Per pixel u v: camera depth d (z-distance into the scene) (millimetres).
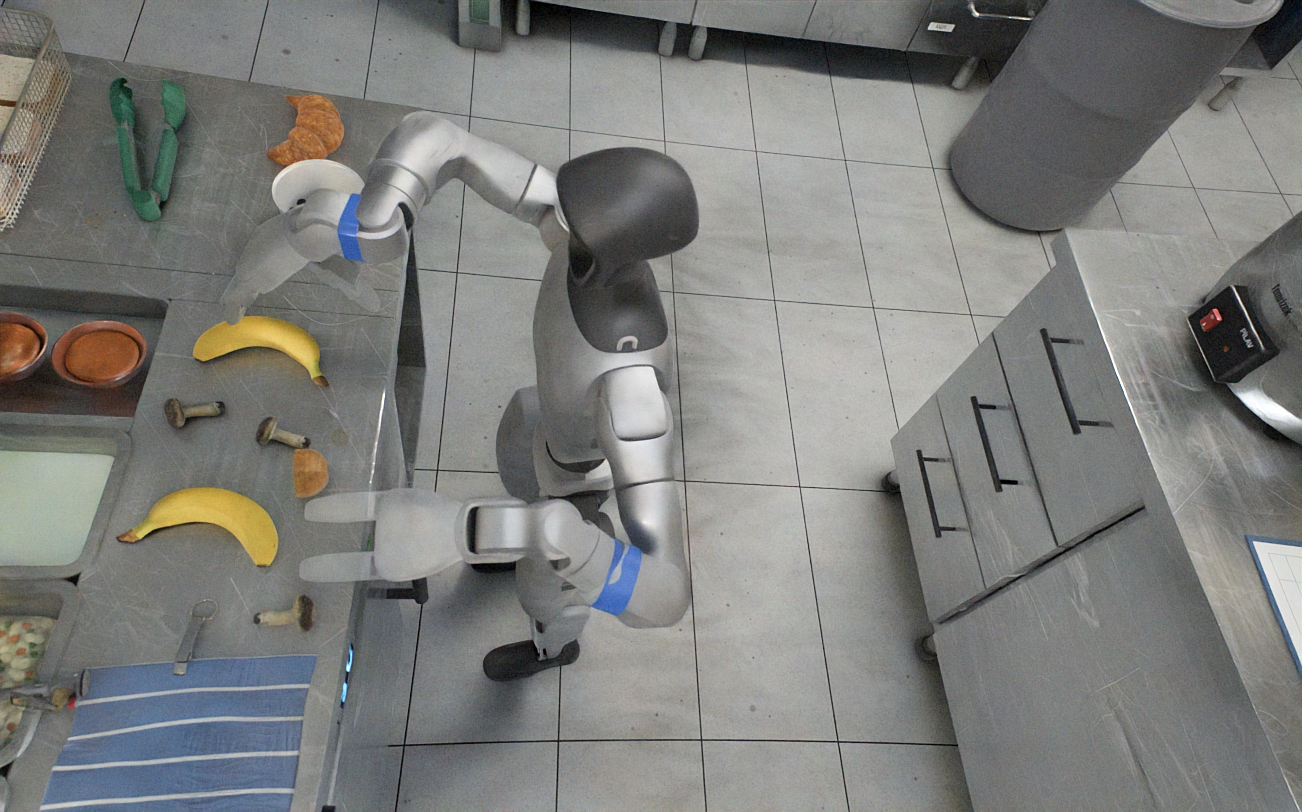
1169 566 1221
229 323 1001
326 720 901
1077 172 2554
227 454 1023
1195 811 1203
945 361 2472
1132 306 1411
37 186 1161
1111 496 1361
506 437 1407
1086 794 1398
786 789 1812
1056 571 1476
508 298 2313
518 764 1743
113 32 2521
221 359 1083
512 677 1807
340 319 1141
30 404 1062
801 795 1811
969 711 1713
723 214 2613
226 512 953
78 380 1040
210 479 1005
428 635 1835
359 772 1213
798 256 2580
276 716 892
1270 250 1289
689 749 1814
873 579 2085
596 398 939
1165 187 3010
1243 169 3119
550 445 1129
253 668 912
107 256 1128
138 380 1099
